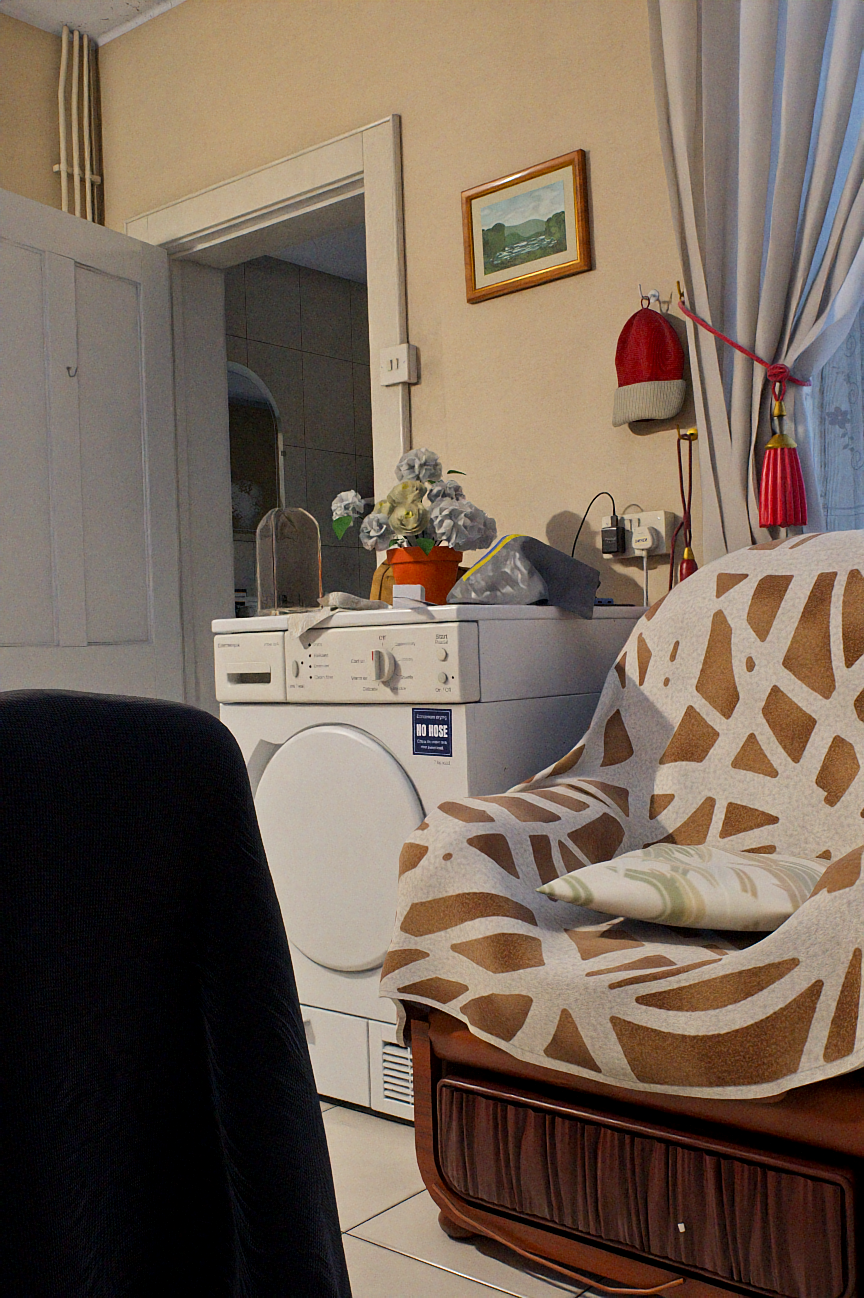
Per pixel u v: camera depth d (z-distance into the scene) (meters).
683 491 2.509
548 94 2.733
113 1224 0.579
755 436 2.269
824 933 1.370
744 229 2.268
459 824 1.747
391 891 2.132
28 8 3.537
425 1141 1.729
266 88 3.289
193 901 0.609
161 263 3.544
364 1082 2.205
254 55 3.315
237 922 0.602
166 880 0.595
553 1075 1.595
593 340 2.675
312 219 3.368
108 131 3.719
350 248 4.208
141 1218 0.602
